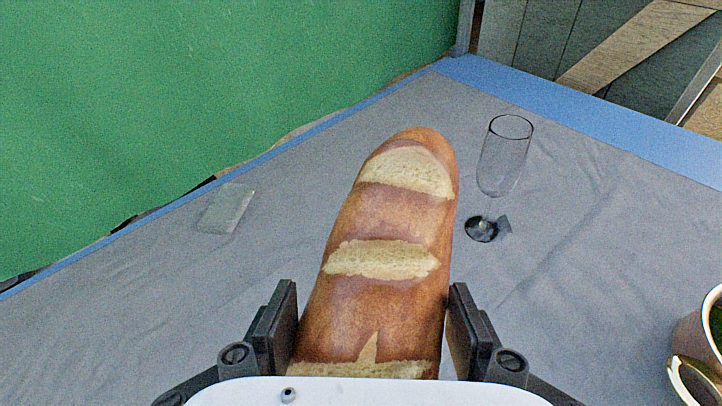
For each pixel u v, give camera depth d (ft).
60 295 1.816
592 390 1.288
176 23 1.743
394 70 3.039
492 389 0.277
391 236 0.488
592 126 2.351
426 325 0.472
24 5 1.369
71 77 1.582
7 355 1.612
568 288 1.571
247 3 1.950
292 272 1.775
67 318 1.717
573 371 1.338
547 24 3.057
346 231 0.516
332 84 2.619
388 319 0.456
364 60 2.666
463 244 1.791
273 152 2.499
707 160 2.033
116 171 1.953
